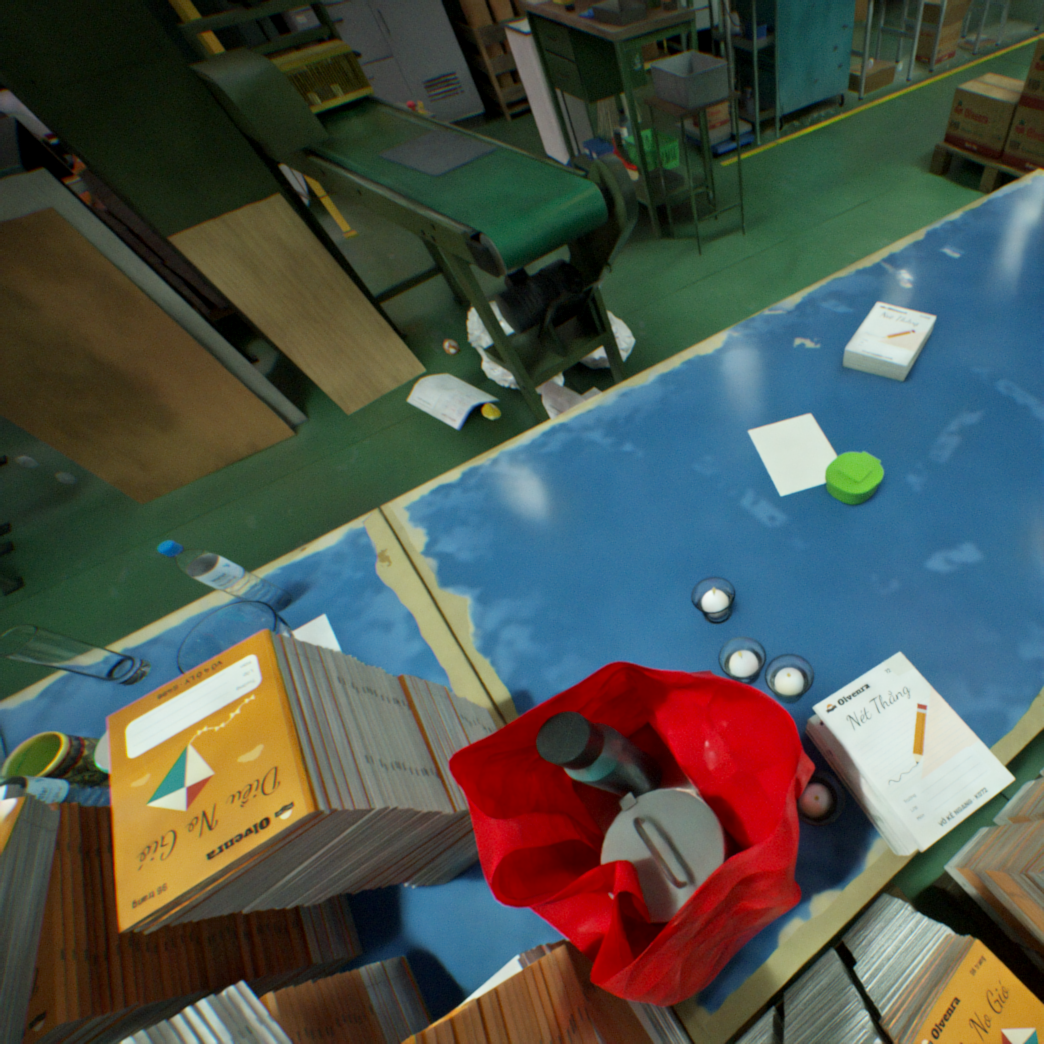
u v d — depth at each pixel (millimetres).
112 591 1897
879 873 616
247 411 2144
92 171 1832
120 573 1938
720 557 863
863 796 603
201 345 1987
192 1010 405
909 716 592
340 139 1688
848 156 3411
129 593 1887
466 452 2168
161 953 431
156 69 1593
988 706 710
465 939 605
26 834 389
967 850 1137
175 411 2019
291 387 2468
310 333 2139
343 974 516
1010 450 948
